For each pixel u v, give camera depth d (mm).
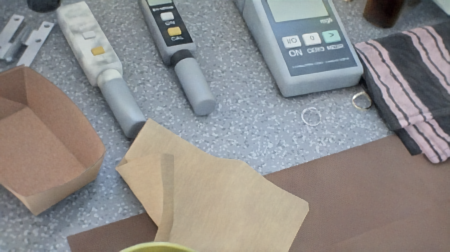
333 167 563
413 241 522
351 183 553
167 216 467
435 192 557
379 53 646
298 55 608
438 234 529
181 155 539
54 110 542
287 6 637
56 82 590
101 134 556
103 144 498
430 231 530
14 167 522
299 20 631
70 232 490
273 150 568
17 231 485
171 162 479
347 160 570
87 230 492
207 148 561
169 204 470
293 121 594
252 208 501
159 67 619
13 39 620
